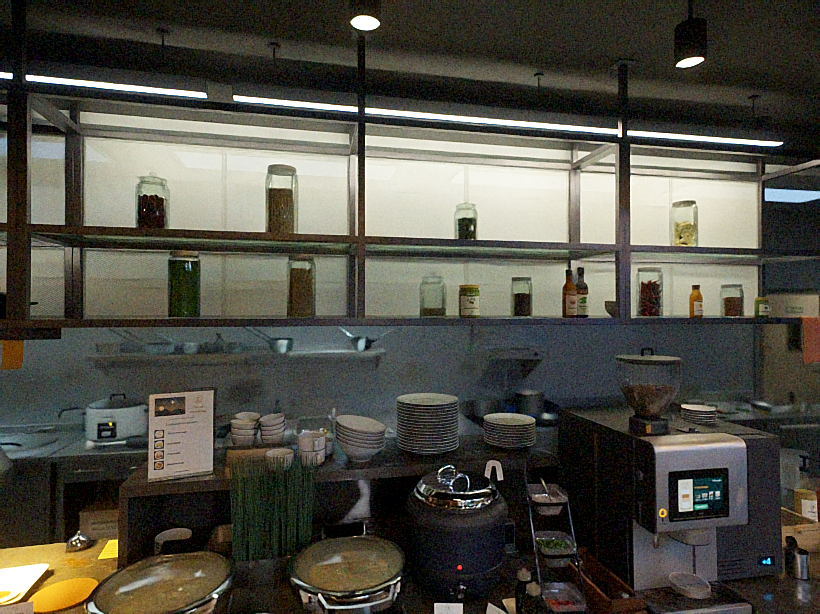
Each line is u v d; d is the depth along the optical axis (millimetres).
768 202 3700
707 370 5268
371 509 2219
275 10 1830
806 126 2982
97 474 3354
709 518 1469
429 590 1592
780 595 1632
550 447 2129
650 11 1841
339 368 4445
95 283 2130
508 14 1852
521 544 1961
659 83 2412
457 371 4681
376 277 2389
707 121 2838
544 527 2116
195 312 1935
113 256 2146
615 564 1610
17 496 3238
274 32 1971
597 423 1706
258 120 2312
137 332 4098
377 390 4515
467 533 1521
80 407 3879
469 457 1979
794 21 1918
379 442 1913
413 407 1984
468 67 2245
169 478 1737
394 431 3873
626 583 1556
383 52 2117
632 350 5082
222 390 4232
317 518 2168
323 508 2174
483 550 1533
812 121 2912
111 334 4057
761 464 1728
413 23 1907
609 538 1641
